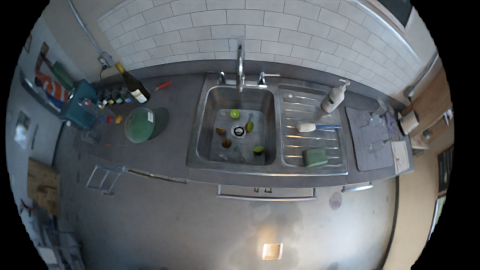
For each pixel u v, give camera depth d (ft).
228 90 2.322
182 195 4.400
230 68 2.270
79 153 5.299
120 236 3.650
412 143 1.460
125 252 3.345
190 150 1.858
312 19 1.171
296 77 2.227
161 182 4.598
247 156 2.422
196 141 1.906
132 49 1.812
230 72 2.362
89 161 5.057
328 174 1.592
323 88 2.159
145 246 3.579
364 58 1.346
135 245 3.554
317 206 3.906
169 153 1.869
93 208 4.058
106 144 1.974
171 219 4.067
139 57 2.022
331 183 1.549
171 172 1.764
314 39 1.456
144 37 1.623
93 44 1.357
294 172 1.656
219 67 2.268
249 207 4.146
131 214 4.094
